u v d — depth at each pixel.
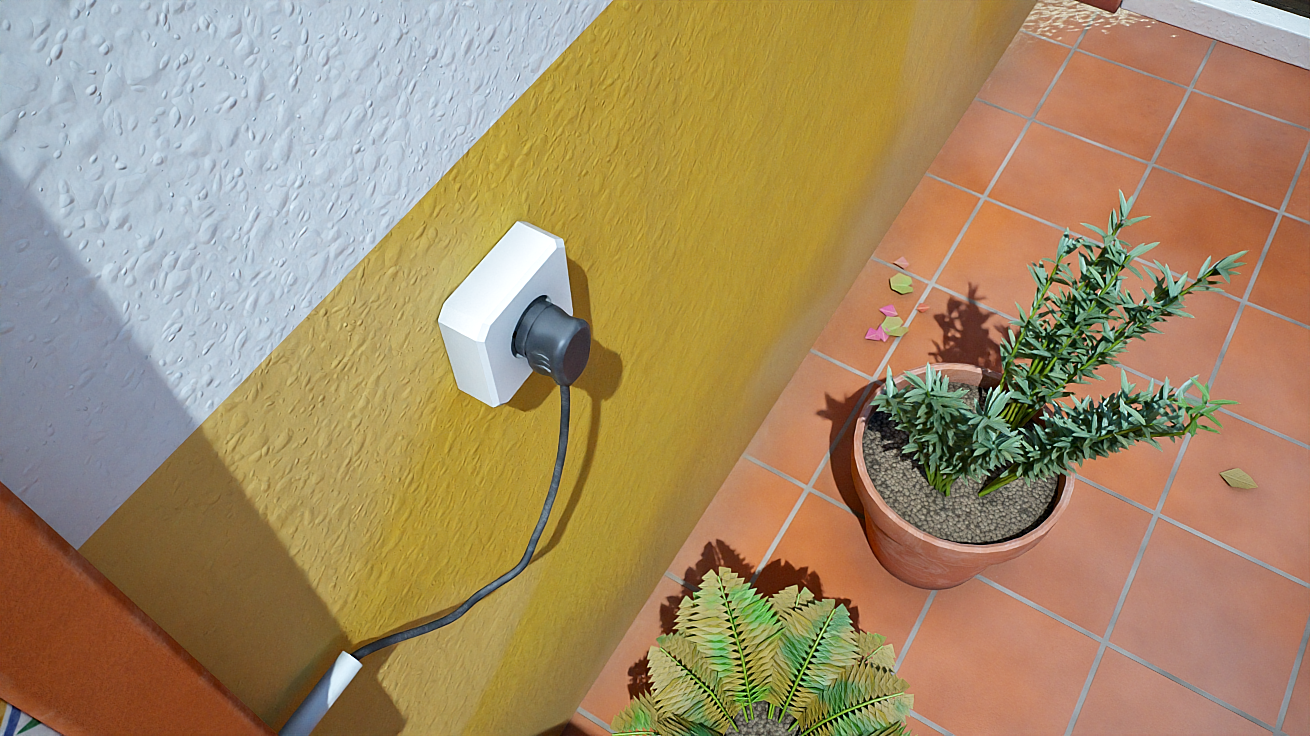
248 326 0.468
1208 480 1.454
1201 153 1.777
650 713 1.083
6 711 0.412
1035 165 1.768
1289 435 1.490
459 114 0.536
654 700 1.077
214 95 0.396
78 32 0.338
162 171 0.390
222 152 0.411
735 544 1.411
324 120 0.452
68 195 0.361
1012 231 1.693
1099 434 1.003
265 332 0.480
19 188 0.344
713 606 1.099
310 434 0.546
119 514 0.450
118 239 0.387
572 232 0.707
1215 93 1.851
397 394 0.603
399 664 0.773
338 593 0.646
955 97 1.697
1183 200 1.722
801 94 1.003
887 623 1.351
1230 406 1.516
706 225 0.933
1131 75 1.878
